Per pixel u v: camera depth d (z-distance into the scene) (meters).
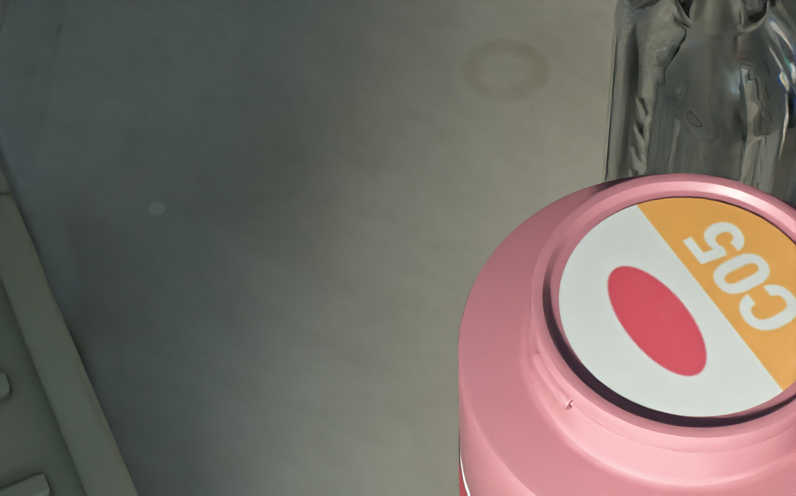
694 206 0.297
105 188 0.499
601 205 0.297
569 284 0.288
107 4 0.546
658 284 0.287
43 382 0.433
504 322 0.301
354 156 0.502
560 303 0.286
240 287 0.474
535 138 0.503
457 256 0.478
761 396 0.273
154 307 0.472
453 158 0.500
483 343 0.298
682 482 0.278
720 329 0.281
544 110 0.509
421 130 0.507
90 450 0.419
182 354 0.462
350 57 0.526
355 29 0.533
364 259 0.479
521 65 0.521
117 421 0.449
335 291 0.472
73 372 0.433
